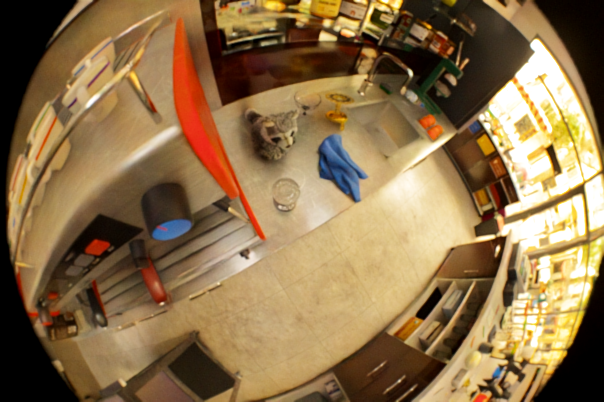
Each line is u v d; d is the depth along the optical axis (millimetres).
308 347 1117
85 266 77
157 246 363
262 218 533
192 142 92
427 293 1291
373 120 1026
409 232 1599
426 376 458
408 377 537
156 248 333
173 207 108
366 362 891
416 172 1882
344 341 1169
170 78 97
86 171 58
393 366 704
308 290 1290
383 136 1009
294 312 1212
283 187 485
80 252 62
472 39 416
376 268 1429
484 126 1311
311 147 647
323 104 742
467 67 607
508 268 602
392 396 457
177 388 353
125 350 622
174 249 346
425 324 945
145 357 700
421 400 307
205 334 1007
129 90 88
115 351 538
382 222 1584
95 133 68
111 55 76
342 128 679
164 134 80
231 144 600
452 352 634
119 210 89
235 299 1171
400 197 1714
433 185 1878
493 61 385
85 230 60
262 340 1086
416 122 833
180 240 355
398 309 1320
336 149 635
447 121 974
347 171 600
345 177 586
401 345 861
